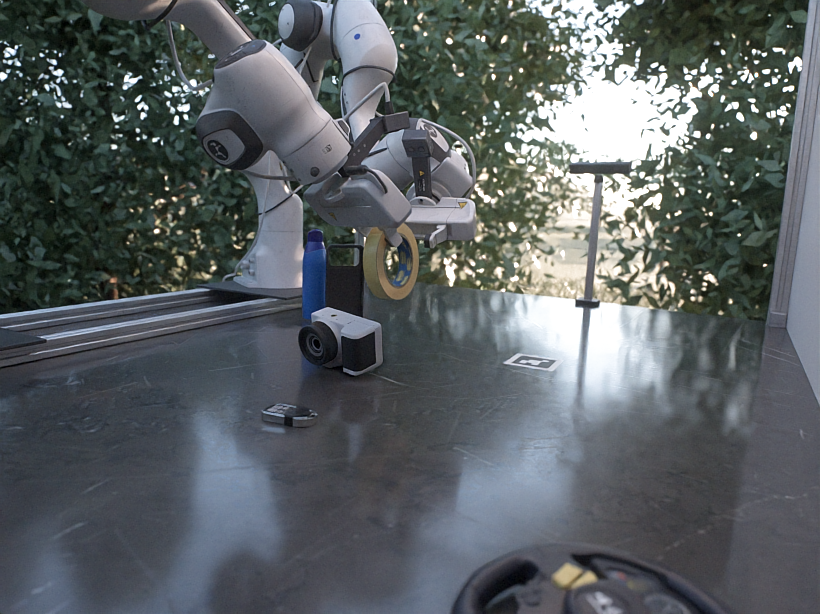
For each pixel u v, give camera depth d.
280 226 1.451
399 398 0.784
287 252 1.466
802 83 1.365
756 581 0.413
